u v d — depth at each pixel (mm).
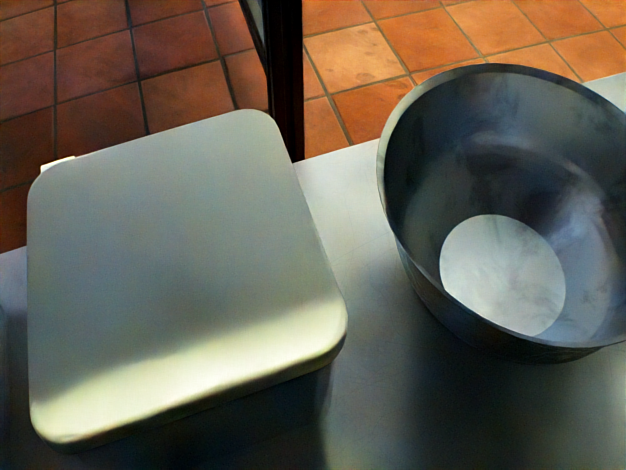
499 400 389
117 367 292
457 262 452
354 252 462
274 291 318
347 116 918
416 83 966
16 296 439
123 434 280
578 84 432
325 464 366
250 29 723
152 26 1072
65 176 369
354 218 482
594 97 426
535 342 305
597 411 382
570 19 1087
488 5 1107
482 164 478
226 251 333
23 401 389
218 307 312
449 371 402
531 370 401
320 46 1027
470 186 478
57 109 941
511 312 425
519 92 451
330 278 322
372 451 371
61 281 322
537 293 435
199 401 285
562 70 991
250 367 292
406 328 422
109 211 351
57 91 969
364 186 502
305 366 298
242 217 348
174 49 1027
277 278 323
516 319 422
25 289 443
